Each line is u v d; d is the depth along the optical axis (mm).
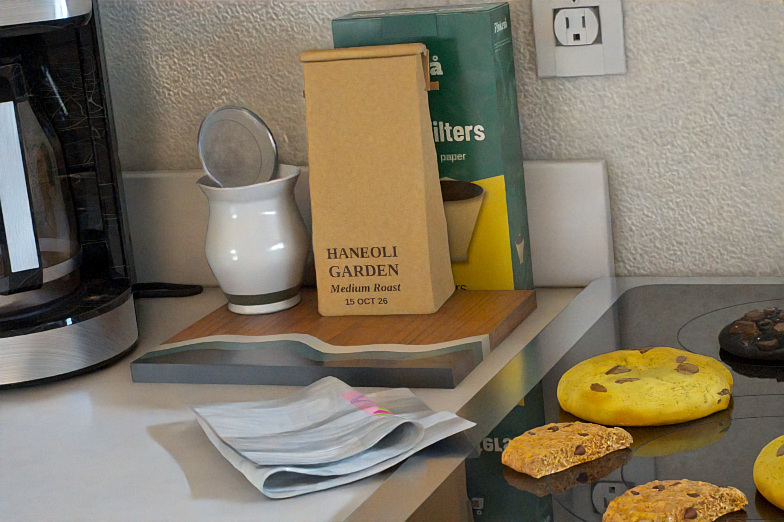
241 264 1324
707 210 1343
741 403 1045
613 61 1335
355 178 1298
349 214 1301
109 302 1289
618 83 1344
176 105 1491
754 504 895
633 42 1331
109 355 1289
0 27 1198
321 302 1319
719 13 1302
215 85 1473
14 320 1261
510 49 1339
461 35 1305
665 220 1357
